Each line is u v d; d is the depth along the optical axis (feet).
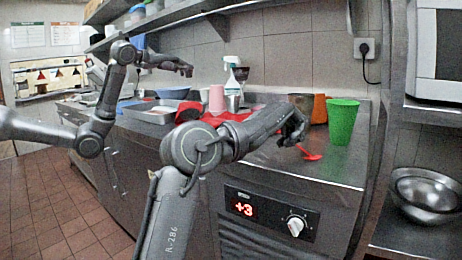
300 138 1.266
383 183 1.397
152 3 3.816
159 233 0.717
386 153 1.350
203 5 3.138
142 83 5.739
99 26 6.366
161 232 0.720
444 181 1.797
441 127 2.017
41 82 20.523
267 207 1.327
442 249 1.237
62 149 9.255
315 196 1.108
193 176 0.799
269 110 1.158
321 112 2.045
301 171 1.195
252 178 1.351
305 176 1.133
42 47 8.586
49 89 21.505
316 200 1.126
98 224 4.247
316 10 2.690
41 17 8.169
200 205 1.798
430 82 1.179
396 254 1.390
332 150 1.463
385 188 1.392
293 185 1.180
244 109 3.108
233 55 3.724
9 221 3.689
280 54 3.201
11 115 1.453
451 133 1.941
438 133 2.054
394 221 1.757
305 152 1.457
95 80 5.014
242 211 1.470
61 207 4.686
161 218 0.738
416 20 1.160
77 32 10.048
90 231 3.972
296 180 1.162
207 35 3.966
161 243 0.707
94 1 5.161
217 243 1.804
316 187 1.094
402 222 1.712
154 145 1.992
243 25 3.455
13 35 7.164
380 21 2.221
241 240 1.603
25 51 7.867
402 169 2.154
